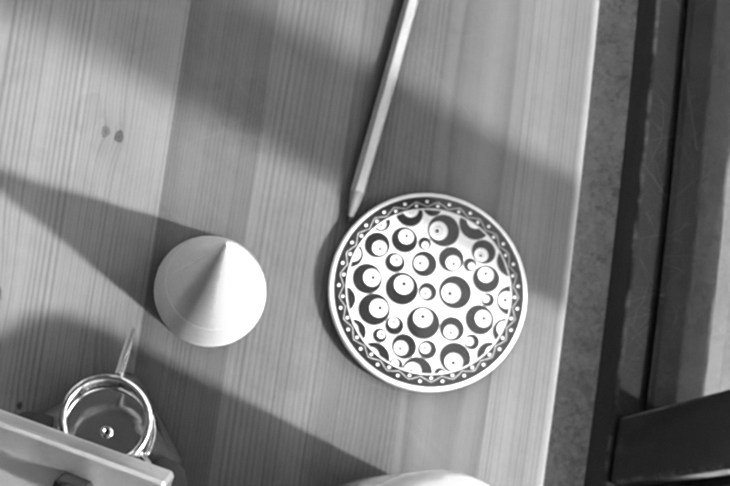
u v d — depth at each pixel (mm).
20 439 664
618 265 1308
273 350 880
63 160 884
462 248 873
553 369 880
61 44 887
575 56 887
